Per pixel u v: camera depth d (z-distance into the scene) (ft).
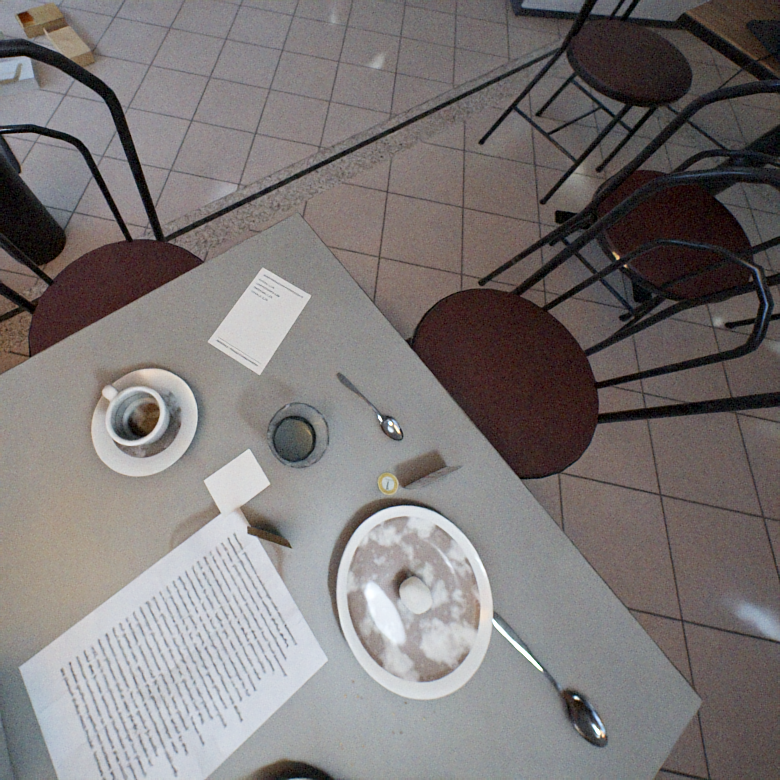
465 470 1.543
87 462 1.466
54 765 1.140
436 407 1.635
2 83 5.827
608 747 1.239
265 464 1.504
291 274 1.841
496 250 4.899
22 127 1.937
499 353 2.727
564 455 2.488
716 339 4.600
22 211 4.174
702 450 4.062
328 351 1.702
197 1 7.247
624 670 1.320
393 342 1.738
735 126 6.835
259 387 1.620
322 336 1.728
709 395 4.311
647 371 2.370
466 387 2.616
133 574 1.337
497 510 1.493
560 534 1.474
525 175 5.436
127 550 1.364
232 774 1.158
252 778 1.158
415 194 5.173
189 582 1.336
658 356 4.460
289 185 5.094
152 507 1.421
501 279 4.734
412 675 1.247
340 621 1.276
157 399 1.388
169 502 1.431
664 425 4.142
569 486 3.834
